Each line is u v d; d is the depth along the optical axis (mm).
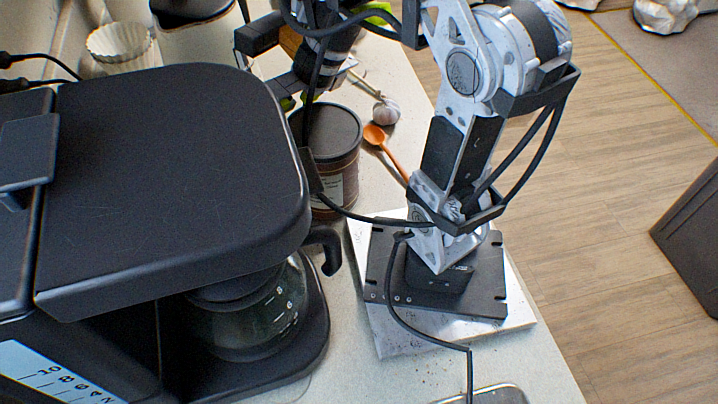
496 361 529
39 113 316
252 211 267
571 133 2053
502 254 587
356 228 619
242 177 283
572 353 1440
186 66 351
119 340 333
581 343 1460
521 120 2098
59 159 290
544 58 291
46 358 281
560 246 1685
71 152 294
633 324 1501
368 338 544
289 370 479
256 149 298
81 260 245
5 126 276
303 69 531
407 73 856
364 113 787
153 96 329
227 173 285
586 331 1485
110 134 304
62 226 259
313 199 610
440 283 535
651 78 2303
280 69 859
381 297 548
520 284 590
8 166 257
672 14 2432
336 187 590
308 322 511
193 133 306
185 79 341
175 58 615
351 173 588
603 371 1406
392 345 521
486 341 544
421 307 542
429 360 529
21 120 280
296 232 274
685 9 2427
